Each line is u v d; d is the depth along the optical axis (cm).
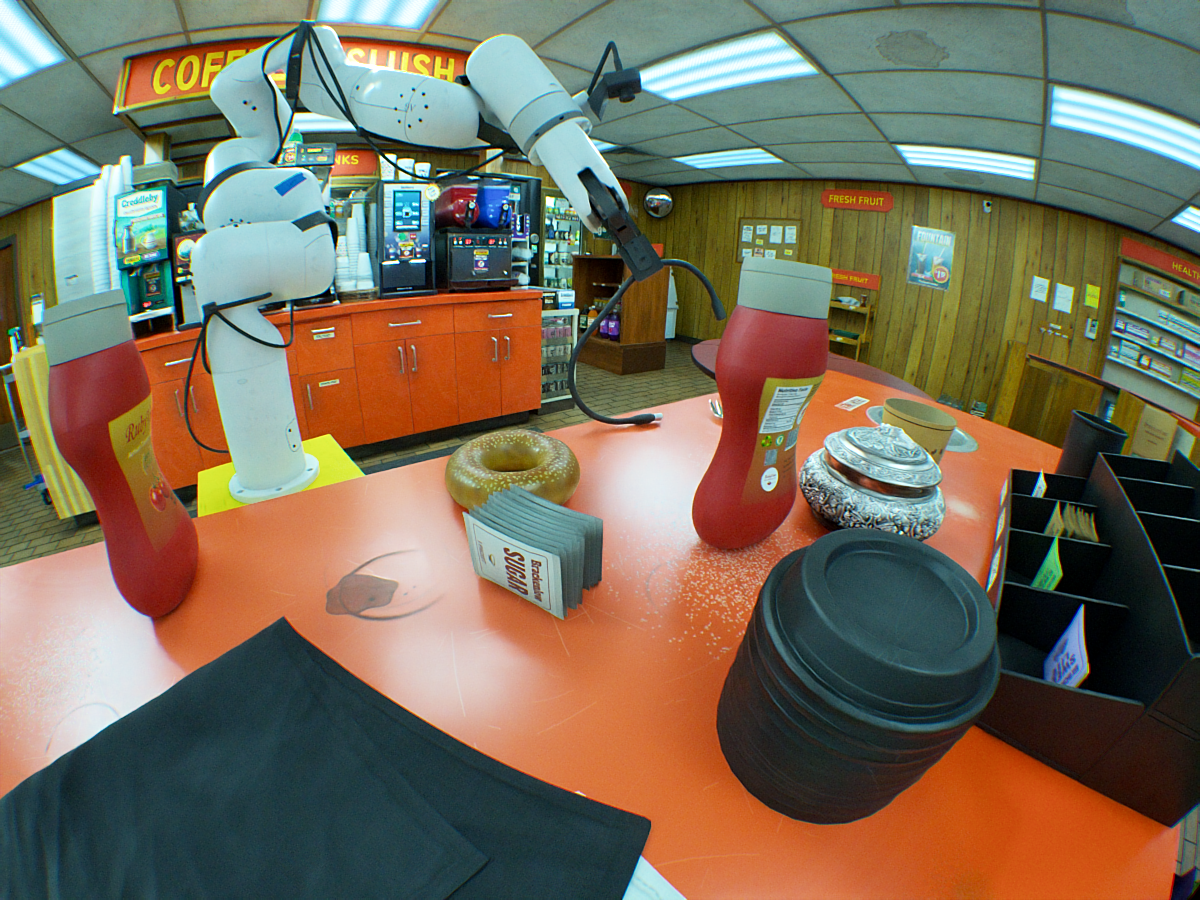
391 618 19.9
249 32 102.0
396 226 198.8
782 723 10.8
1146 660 6.6
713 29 145.7
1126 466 20.4
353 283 200.9
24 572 13.0
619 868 9.5
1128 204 119.0
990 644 8.5
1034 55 67.5
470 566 24.5
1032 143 136.6
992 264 274.6
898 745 8.0
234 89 31.5
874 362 402.5
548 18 146.4
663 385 388.2
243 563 21.7
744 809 11.5
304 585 21.1
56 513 123.9
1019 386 168.6
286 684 14.3
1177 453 14.8
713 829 10.8
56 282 108.8
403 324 207.4
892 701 8.6
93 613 13.7
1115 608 10.7
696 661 18.6
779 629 12.0
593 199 37.0
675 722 15.4
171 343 136.5
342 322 190.5
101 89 75.9
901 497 24.2
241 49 108.2
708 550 26.9
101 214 105.6
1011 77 91.7
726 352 22.0
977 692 8.3
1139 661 7.1
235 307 34.1
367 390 210.4
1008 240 254.2
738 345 21.4
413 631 19.3
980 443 47.3
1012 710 10.8
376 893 7.5
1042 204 213.3
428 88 31.5
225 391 36.6
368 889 7.5
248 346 36.4
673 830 10.9
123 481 13.6
